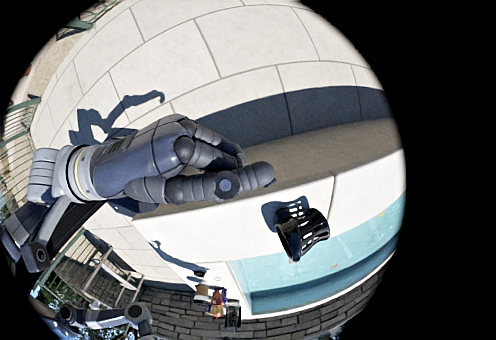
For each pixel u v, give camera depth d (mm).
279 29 355
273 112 603
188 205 355
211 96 621
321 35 273
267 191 280
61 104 719
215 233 355
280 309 871
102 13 315
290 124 612
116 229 1380
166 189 86
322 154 357
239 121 662
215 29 429
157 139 78
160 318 1654
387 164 149
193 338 1253
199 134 91
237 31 418
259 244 354
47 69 518
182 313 1679
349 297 735
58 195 92
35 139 965
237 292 574
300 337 729
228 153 104
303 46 370
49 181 100
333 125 540
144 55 537
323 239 211
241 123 665
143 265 1754
